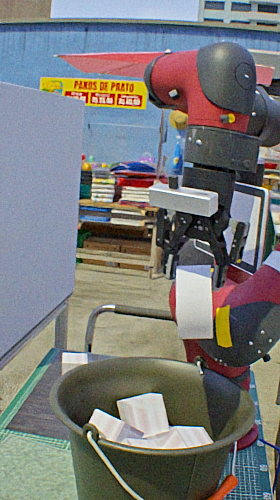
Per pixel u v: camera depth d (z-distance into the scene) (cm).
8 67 925.9
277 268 90.8
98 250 582.9
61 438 111.4
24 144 146.6
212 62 71.1
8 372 318.3
